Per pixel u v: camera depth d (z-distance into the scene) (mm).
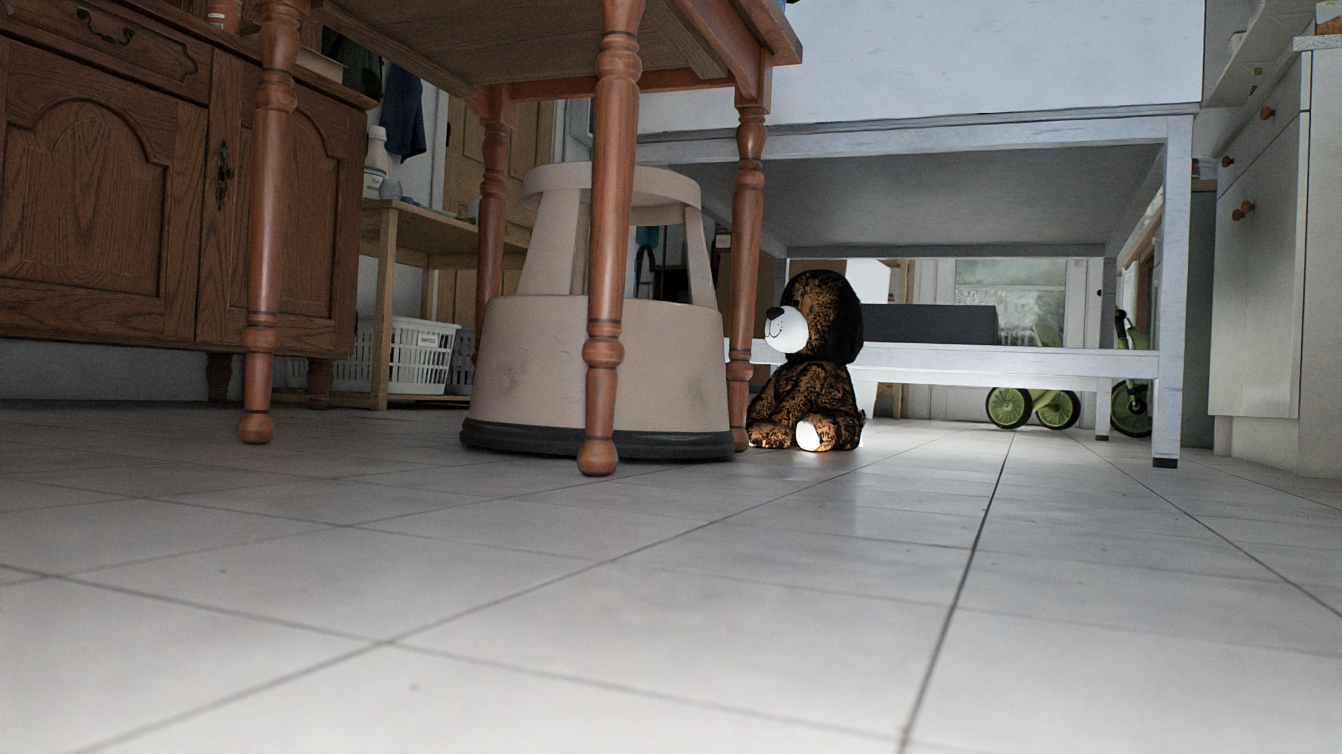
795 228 3227
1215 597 525
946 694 327
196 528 576
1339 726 310
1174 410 1757
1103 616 463
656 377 1248
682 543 620
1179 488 1293
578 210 1283
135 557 481
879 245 3489
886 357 1968
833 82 2015
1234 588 555
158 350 2425
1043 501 1020
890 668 355
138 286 1838
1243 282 2118
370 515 669
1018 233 3092
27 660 308
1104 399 3197
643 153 2199
